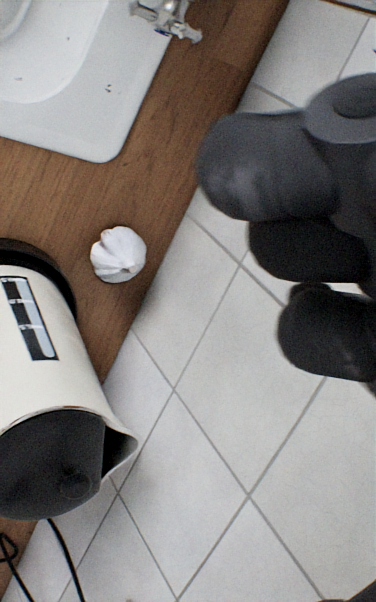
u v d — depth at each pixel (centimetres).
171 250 71.2
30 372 49.8
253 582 54.5
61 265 66.5
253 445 57.2
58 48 58.8
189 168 67.1
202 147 8.6
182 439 65.2
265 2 60.2
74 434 48.3
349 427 49.3
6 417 47.1
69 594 78.5
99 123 59.6
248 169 8.1
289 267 10.1
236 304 61.7
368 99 7.6
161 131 63.2
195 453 63.3
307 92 57.9
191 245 68.5
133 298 73.2
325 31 57.0
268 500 54.8
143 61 58.0
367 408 48.2
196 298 66.6
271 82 62.0
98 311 72.0
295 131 7.9
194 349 65.9
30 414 46.9
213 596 58.2
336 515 48.9
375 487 46.5
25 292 57.3
